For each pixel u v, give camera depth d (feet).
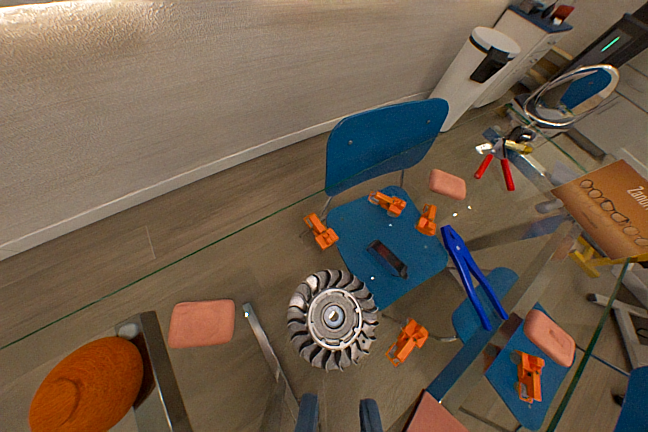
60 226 2.875
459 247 1.227
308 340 0.901
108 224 3.216
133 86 2.062
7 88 1.536
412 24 3.419
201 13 1.877
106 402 0.651
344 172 1.665
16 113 1.688
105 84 1.909
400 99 5.415
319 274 1.028
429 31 3.784
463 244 1.232
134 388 0.732
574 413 2.919
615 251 1.380
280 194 3.936
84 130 2.122
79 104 1.914
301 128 4.316
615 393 3.127
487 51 3.556
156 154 2.905
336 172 1.583
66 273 2.811
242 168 4.075
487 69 3.734
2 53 1.380
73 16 1.444
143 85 2.108
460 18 3.907
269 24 2.293
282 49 2.639
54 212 2.684
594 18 5.677
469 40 3.787
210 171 3.814
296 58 2.863
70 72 1.690
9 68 1.458
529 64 5.055
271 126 3.781
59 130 1.985
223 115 3.012
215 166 3.779
